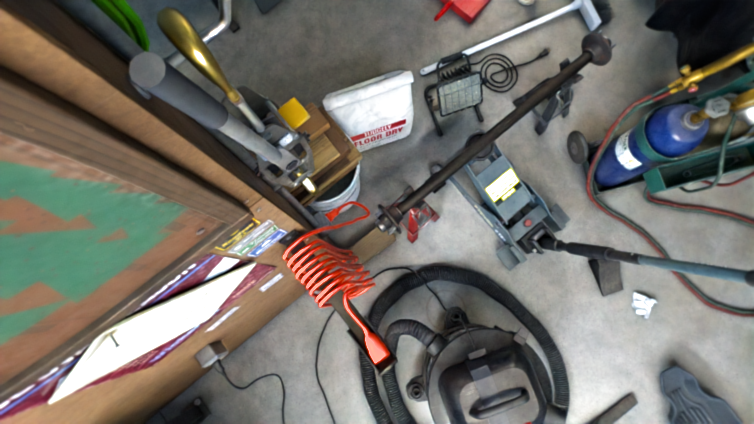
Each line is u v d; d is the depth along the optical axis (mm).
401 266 1936
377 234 1868
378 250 1858
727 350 1888
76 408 943
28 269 411
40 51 265
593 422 1840
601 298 1918
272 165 677
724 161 1630
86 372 744
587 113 2047
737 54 1275
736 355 1885
